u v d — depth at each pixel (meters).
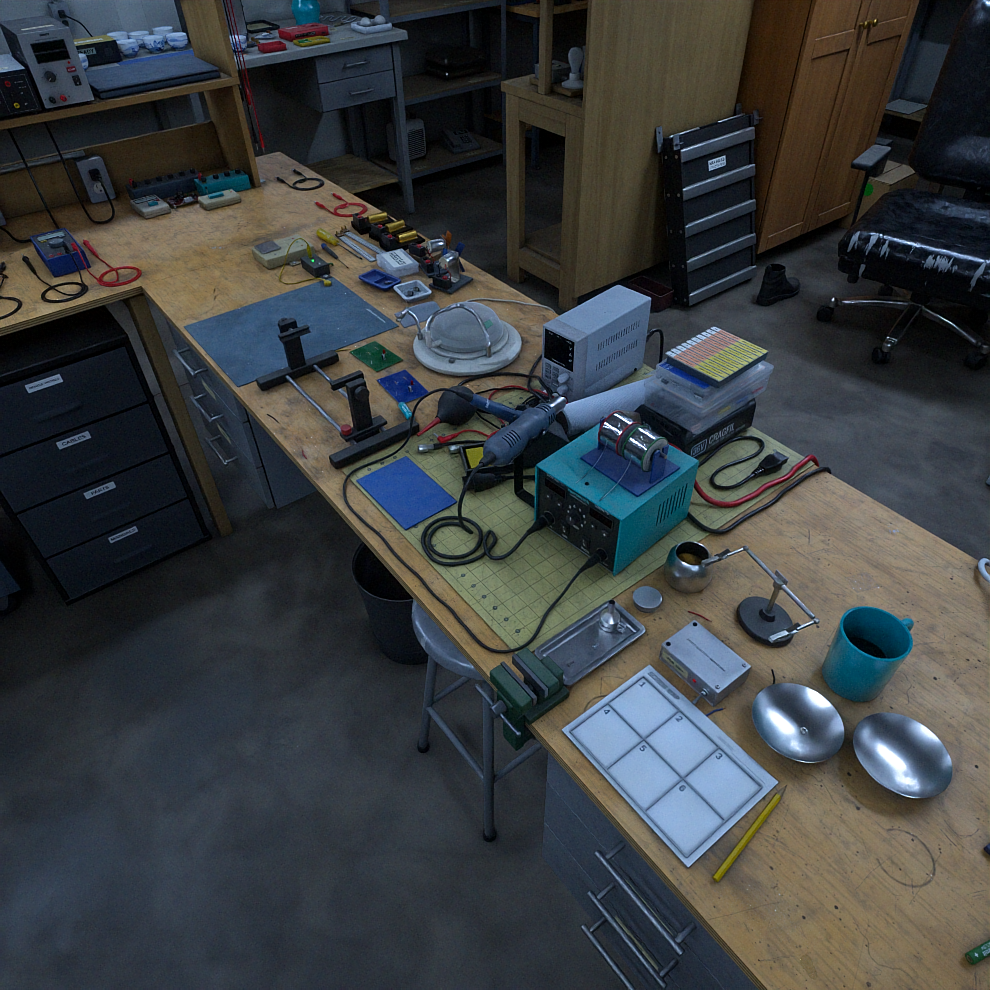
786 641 0.963
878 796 0.819
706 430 1.207
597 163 2.921
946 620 0.993
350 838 1.644
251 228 1.999
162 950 1.489
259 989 1.436
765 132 3.213
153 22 3.554
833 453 2.586
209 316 1.647
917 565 1.066
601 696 0.919
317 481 1.229
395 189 4.509
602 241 3.179
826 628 0.988
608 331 1.294
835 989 0.686
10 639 2.068
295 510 2.430
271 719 1.866
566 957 1.465
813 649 0.964
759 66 3.108
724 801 0.815
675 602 1.025
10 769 1.782
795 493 1.183
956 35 2.751
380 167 4.334
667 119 3.025
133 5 3.471
